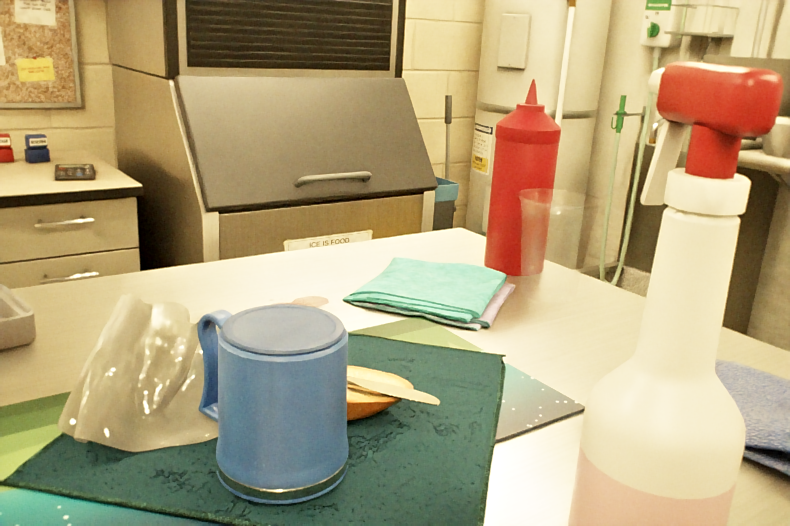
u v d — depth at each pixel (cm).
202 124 193.8
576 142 300.3
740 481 52.3
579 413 60.4
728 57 226.5
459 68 324.4
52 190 186.2
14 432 52.4
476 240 108.4
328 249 99.9
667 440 37.2
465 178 344.7
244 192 194.0
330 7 217.0
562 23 282.3
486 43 301.8
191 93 195.0
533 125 87.9
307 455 45.2
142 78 214.5
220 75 204.3
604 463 39.5
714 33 265.2
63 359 64.4
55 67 231.3
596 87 300.0
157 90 205.2
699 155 35.8
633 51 308.5
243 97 202.8
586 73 292.2
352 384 55.8
